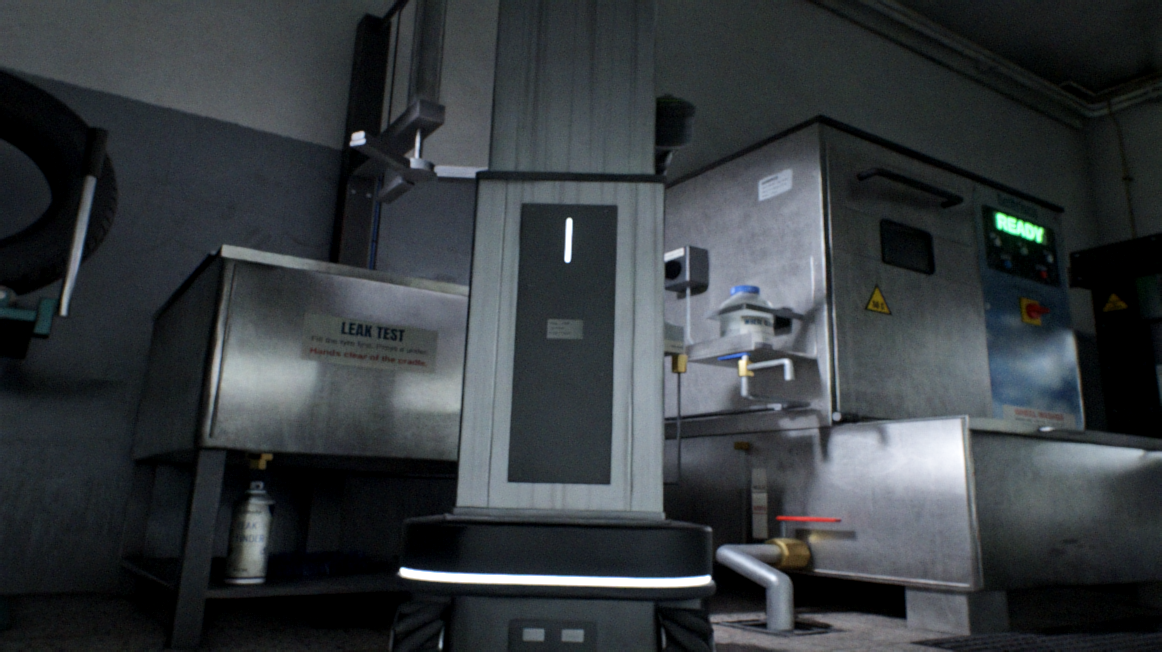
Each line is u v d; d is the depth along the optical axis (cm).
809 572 184.4
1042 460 173.0
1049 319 247.3
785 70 365.6
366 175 234.1
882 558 170.1
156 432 162.5
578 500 105.3
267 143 233.4
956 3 424.6
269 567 149.8
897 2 425.0
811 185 203.8
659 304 112.0
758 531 198.5
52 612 156.1
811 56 377.7
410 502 235.4
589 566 98.0
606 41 123.7
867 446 177.7
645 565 98.2
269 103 236.0
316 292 143.5
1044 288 249.3
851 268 200.8
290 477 219.1
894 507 169.9
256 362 135.8
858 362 195.3
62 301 149.3
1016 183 455.6
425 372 151.4
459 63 273.6
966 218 232.8
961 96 442.1
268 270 139.8
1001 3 423.7
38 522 187.7
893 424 173.4
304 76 243.3
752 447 204.8
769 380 204.1
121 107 214.5
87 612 157.3
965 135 436.6
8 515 185.0
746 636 148.2
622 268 113.2
